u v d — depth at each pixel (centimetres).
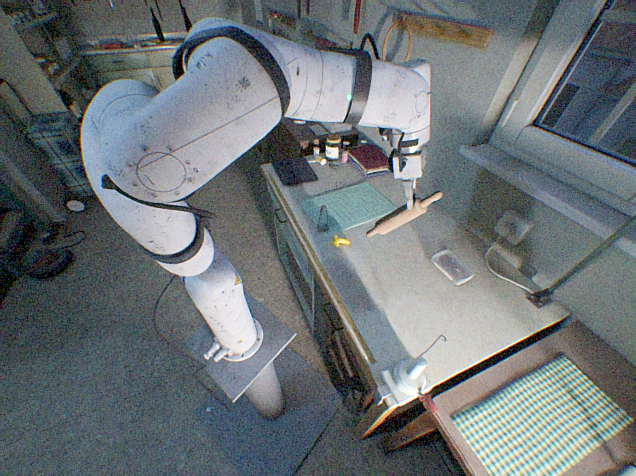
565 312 77.0
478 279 85.3
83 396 128.9
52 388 131.4
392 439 100.2
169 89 20.8
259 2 256.7
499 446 55.0
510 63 74.1
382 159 129.5
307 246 95.4
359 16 120.4
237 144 25.4
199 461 111.8
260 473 108.2
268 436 116.8
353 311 77.2
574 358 67.8
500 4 72.1
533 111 76.8
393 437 98.6
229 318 54.2
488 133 90.8
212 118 22.6
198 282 46.2
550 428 57.2
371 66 32.3
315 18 166.5
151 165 22.4
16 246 199.5
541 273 81.8
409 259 91.2
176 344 147.0
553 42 68.0
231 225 216.4
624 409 59.9
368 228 102.3
